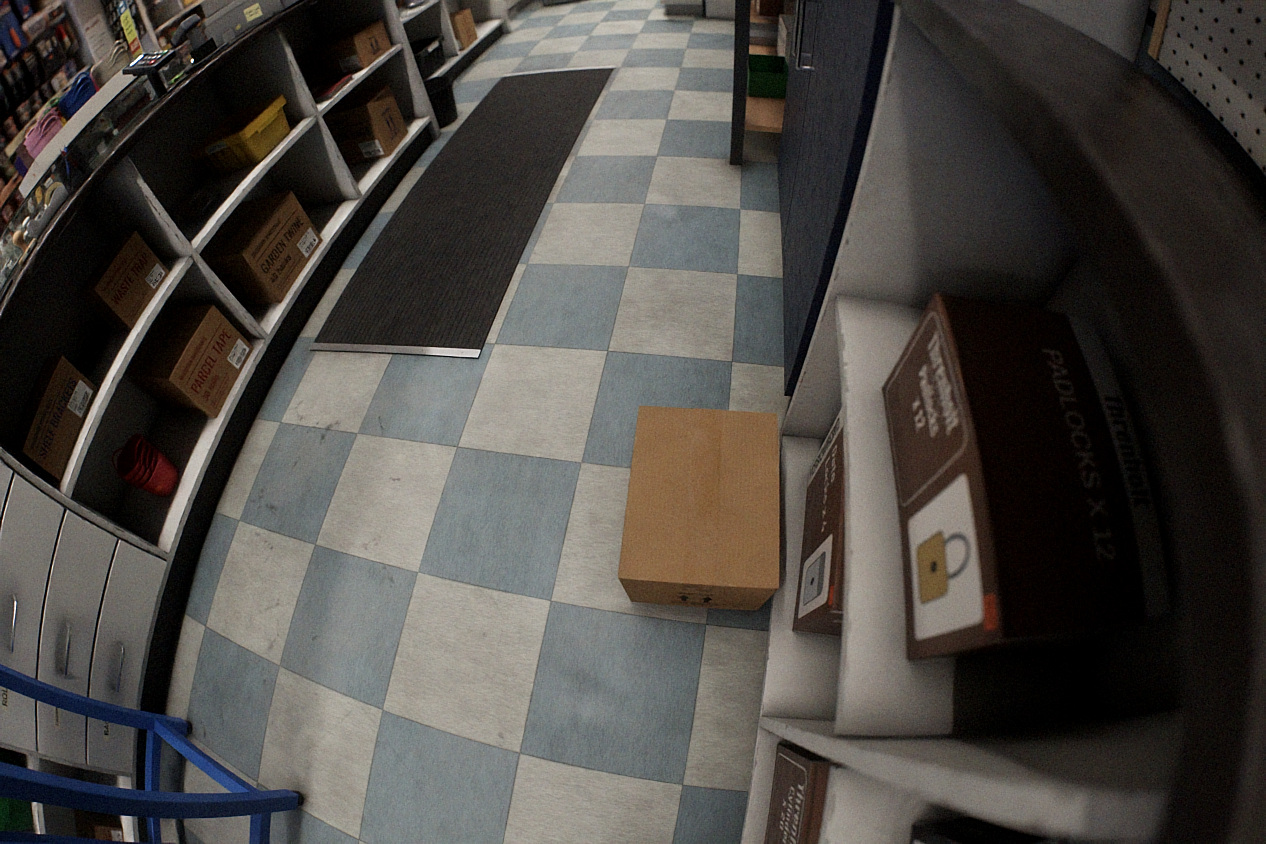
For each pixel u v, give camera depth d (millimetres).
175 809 405
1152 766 79
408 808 740
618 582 939
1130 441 306
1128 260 91
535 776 771
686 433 832
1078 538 278
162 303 838
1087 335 362
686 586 731
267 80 1047
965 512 330
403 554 997
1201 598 57
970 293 547
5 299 364
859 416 521
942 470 375
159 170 933
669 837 702
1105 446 308
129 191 683
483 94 2076
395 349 1274
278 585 976
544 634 900
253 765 765
